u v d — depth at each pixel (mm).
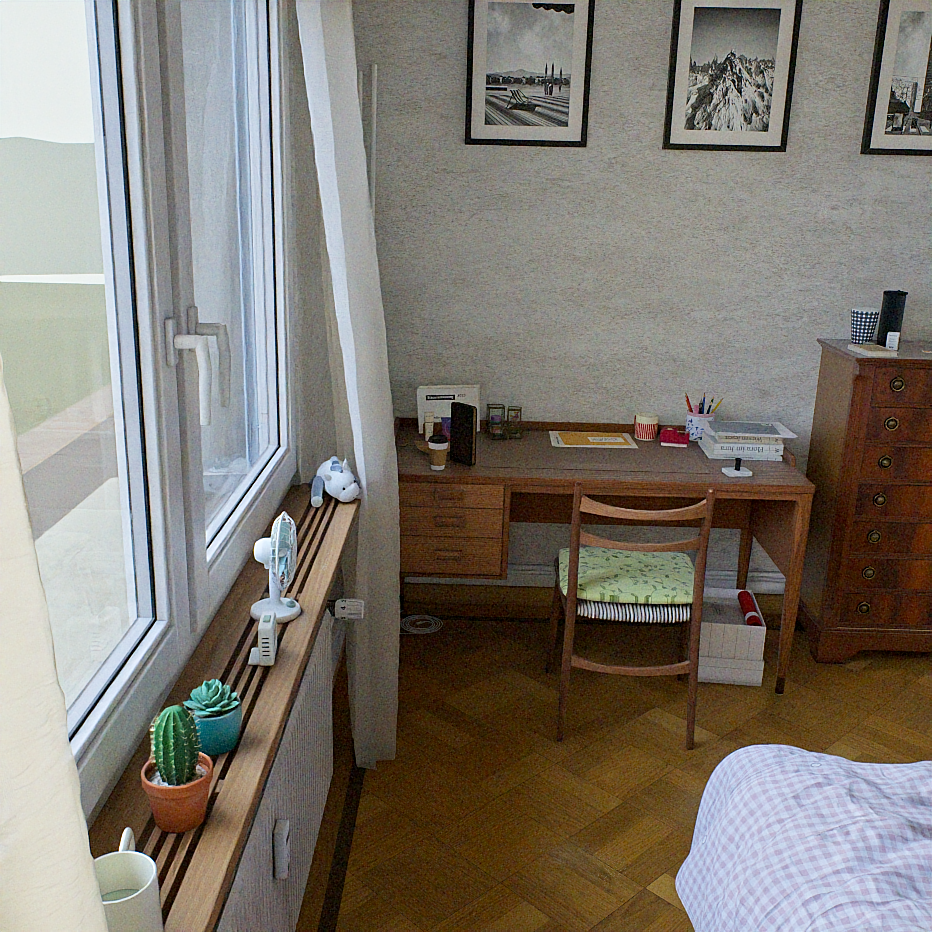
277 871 1775
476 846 2630
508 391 3866
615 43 3510
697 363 3819
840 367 3544
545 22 3473
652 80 3541
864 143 3555
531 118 3563
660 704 3358
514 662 3620
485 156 3626
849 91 3537
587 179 3640
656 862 2586
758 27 3462
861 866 1514
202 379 1509
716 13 3453
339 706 3296
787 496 3227
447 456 3438
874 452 3453
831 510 3591
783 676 3410
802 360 3807
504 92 3540
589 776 2947
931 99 3515
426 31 3513
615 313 3773
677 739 3152
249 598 2006
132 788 1388
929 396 3394
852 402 3433
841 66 3514
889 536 3537
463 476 3226
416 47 3528
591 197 3657
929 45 3466
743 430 3529
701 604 2994
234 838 1291
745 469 3320
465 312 3785
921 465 3462
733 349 3801
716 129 3559
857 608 3610
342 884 2479
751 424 3617
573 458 3444
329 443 3266
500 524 3276
